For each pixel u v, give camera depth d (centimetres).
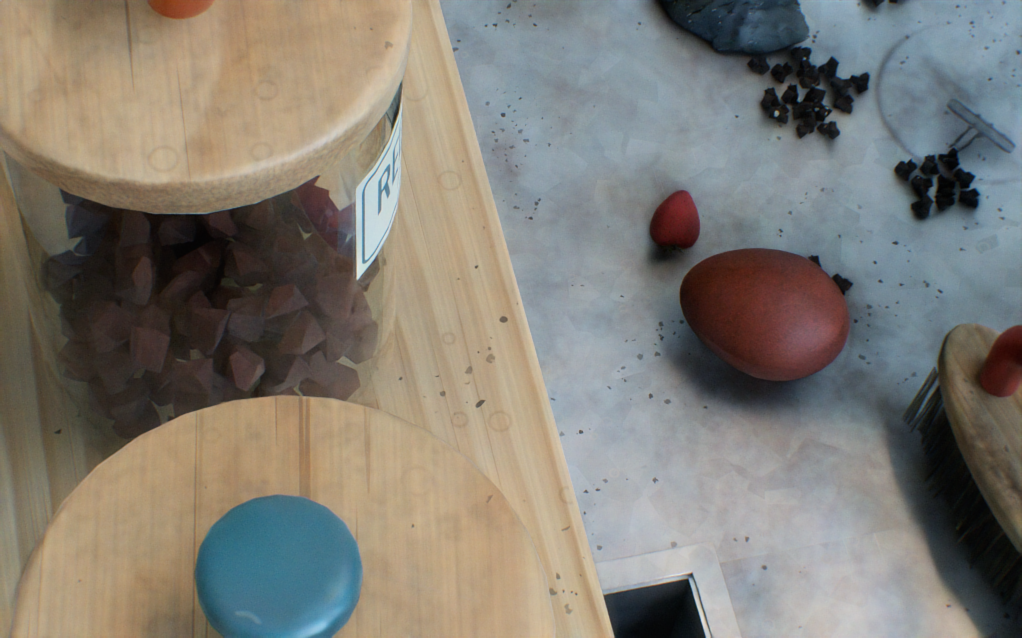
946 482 97.4
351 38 42.2
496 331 54.4
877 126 109.5
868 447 100.0
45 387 53.0
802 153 108.4
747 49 110.9
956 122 109.9
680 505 98.0
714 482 98.7
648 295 103.6
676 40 111.6
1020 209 107.3
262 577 33.5
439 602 36.2
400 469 37.5
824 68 110.4
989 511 97.6
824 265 105.0
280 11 42.4
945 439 100.4
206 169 40.5
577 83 109.9
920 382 101.9
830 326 97.4
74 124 40.9
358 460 37.5
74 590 36.0
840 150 108.6
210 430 37.7
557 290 103.5
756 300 97.1
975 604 96.2
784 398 101.1
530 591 36.5
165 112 41.1
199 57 41.7
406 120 57.6
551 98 109.3
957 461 99.9
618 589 95.7
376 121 42.4
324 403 38.1
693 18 110.7
